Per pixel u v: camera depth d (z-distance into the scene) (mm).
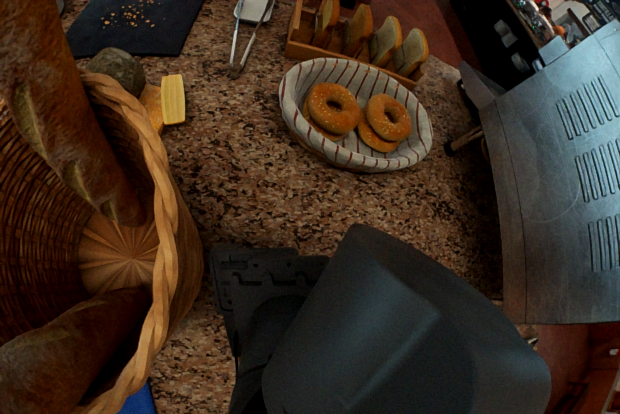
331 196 440
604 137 198
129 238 310
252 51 465
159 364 284
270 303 144
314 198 429
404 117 449
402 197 491
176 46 402
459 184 563
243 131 417
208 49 434
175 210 122
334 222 430
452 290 55
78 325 116
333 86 411
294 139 439
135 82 289
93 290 270
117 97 119
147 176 266
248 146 413
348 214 443
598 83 193
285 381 54
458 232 524
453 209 535
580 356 2438
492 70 2592
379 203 469
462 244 521
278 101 453
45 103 82
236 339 159
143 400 248
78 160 133
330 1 422
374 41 536
